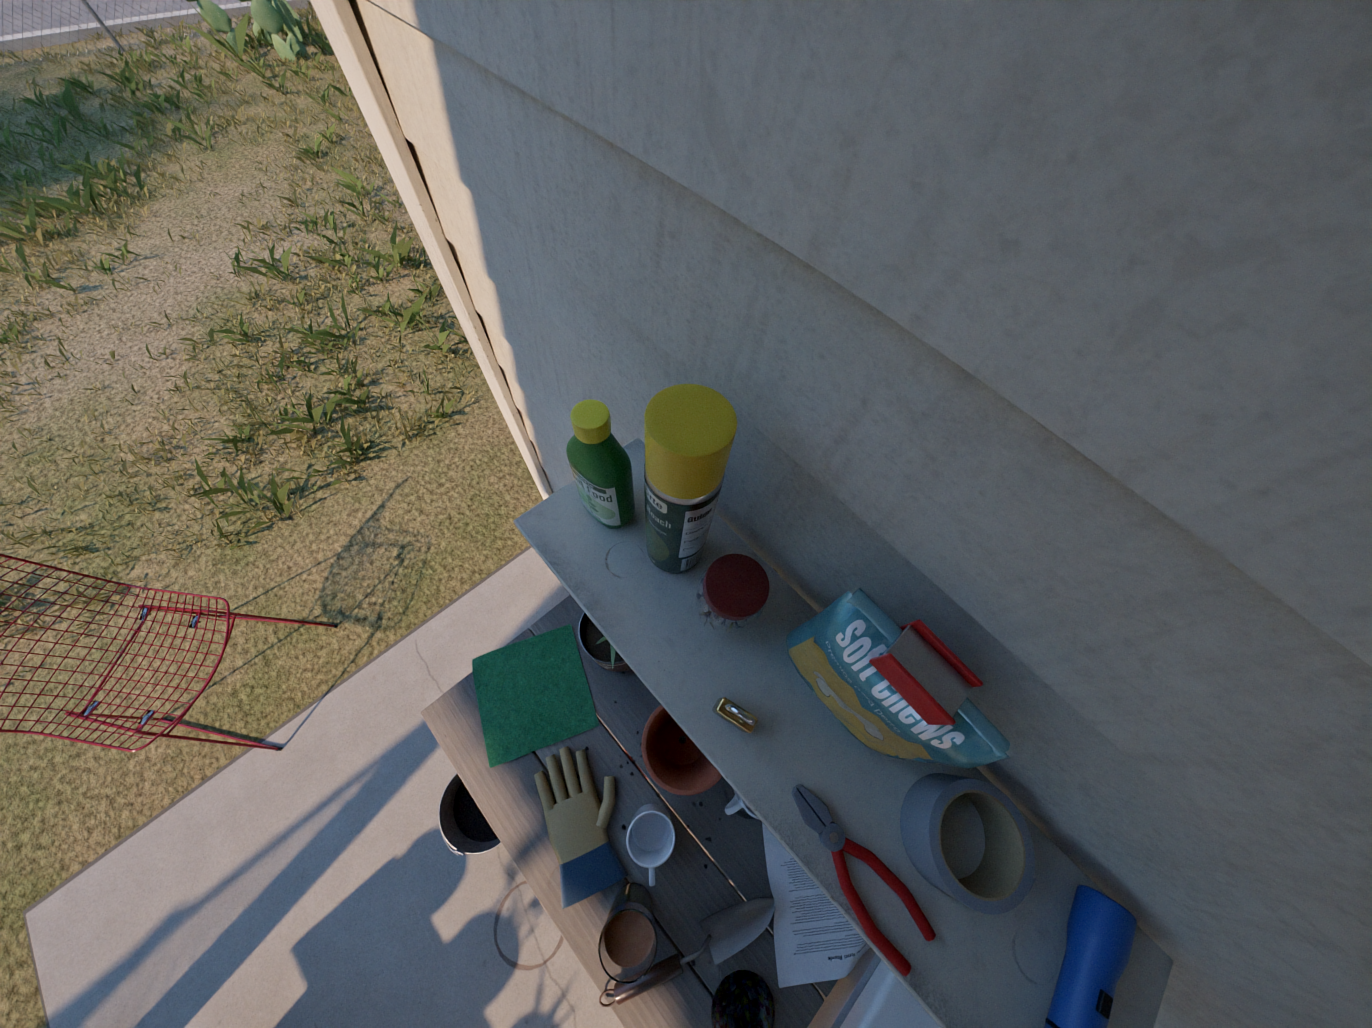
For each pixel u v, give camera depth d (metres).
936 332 0.202
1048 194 0.144
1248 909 0.264
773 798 0.385
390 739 1.453
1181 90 0.111
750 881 0.734
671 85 0.227
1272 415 0.133
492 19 0.296
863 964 0.725
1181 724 0.223
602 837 0.731
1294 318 0.118
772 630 0.461
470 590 1.734
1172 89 0.112
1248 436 0.140
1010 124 0.141
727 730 0.410
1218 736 0.211
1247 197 0.113
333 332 2.325
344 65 0.519
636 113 0.254
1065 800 0.344
